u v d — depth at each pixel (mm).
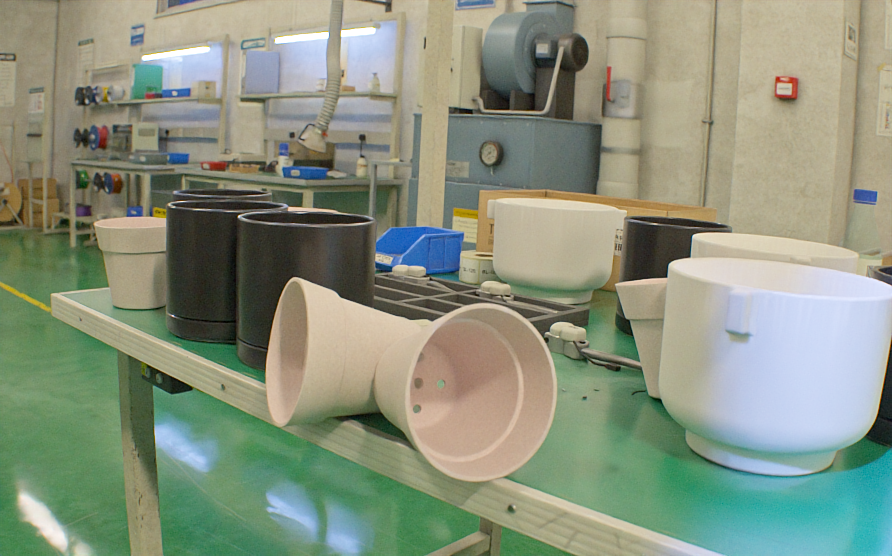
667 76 3781
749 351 593
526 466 638
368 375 690
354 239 843
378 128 5121
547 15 3868
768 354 586
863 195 1010
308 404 666
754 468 631
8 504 2114
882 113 3115
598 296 1395
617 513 557
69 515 2105
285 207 988
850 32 3016
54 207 8457
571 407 790
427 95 1629
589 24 4034
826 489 600
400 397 590
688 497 586
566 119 3854
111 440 2682
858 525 534
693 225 1171
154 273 1093
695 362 630
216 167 5161
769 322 583
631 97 3670
